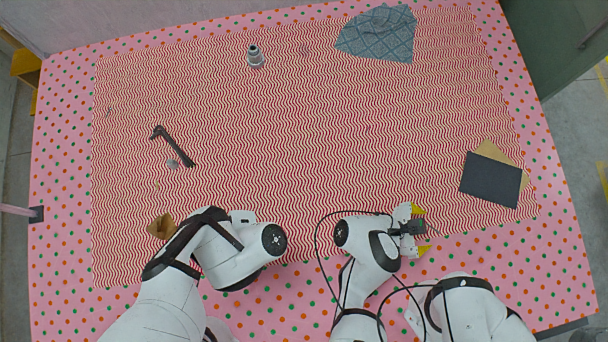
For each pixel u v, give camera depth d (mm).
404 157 1096
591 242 1817
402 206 952
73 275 1000
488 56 1196
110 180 1079
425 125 1125
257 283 999
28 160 1958
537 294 982
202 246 632
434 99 1149
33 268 1003
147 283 468
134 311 401
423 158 1095
